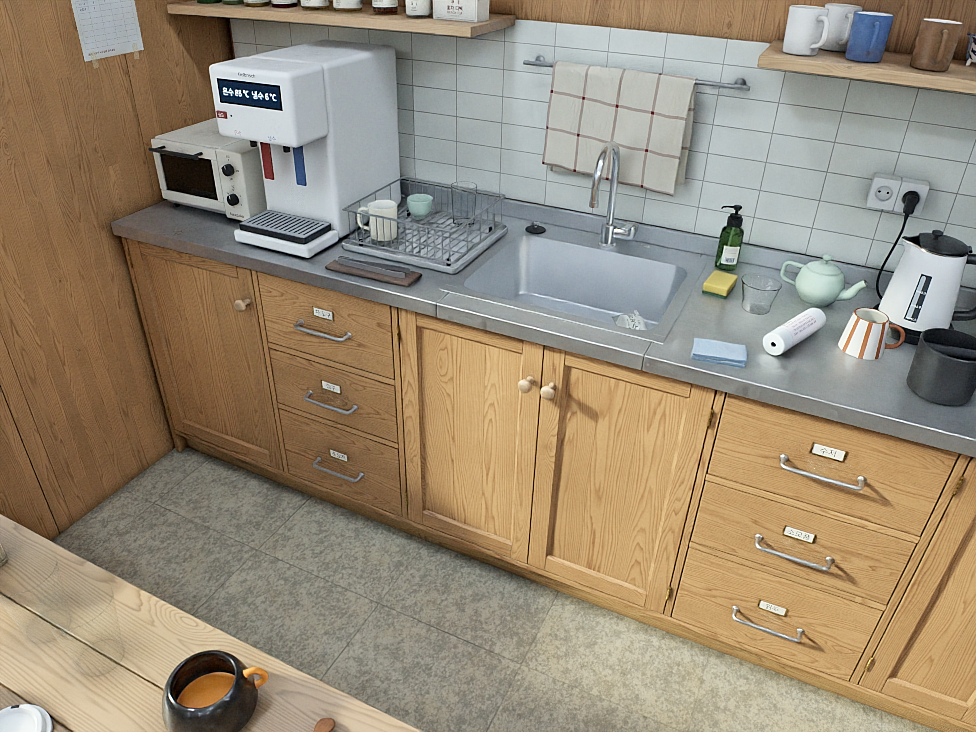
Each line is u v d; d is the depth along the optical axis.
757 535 1.686
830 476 1.532
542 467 1.886
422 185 2.179
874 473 1.483
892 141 1.701
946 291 1.567
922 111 1.643
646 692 1.871
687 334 1.645
